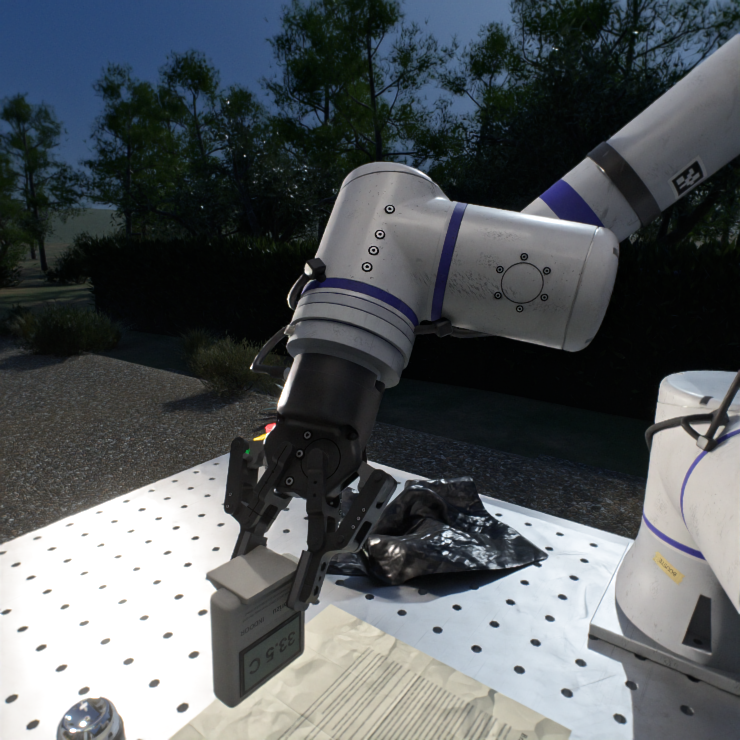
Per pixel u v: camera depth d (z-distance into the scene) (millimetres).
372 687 565
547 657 602
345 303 389
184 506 953
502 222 403
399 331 400
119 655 612
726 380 607
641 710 535
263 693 559
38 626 659
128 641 633
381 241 406
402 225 409
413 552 736
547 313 395
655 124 470
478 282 399
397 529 819
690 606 578
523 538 821
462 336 452
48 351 5989
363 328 387
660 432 603
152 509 938
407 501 840
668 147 464
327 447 388
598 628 626
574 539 833
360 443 386
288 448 390
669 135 463
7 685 573
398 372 410
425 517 848
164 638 646
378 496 361
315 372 386
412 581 737
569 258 385
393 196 419
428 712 535
